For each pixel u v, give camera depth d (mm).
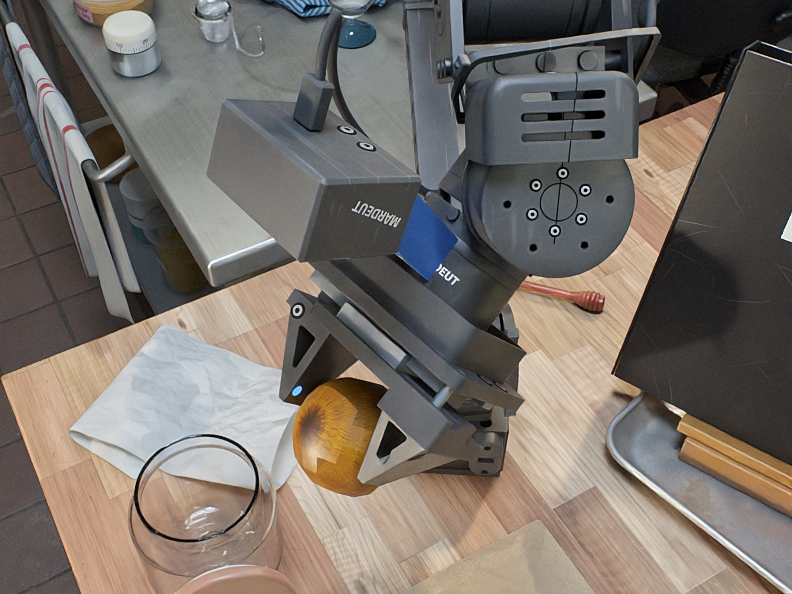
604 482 823
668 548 784
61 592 1712
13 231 2303
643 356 827
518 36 414
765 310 757
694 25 1727
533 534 790
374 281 424
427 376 405
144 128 1146
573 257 360
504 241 357
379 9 1318
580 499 812
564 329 934
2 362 2046
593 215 358
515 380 692
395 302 416
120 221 1978
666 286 794
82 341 2085
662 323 807
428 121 760
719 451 805
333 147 343
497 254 402
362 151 348
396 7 1322
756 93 705
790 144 705
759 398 786
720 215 750
